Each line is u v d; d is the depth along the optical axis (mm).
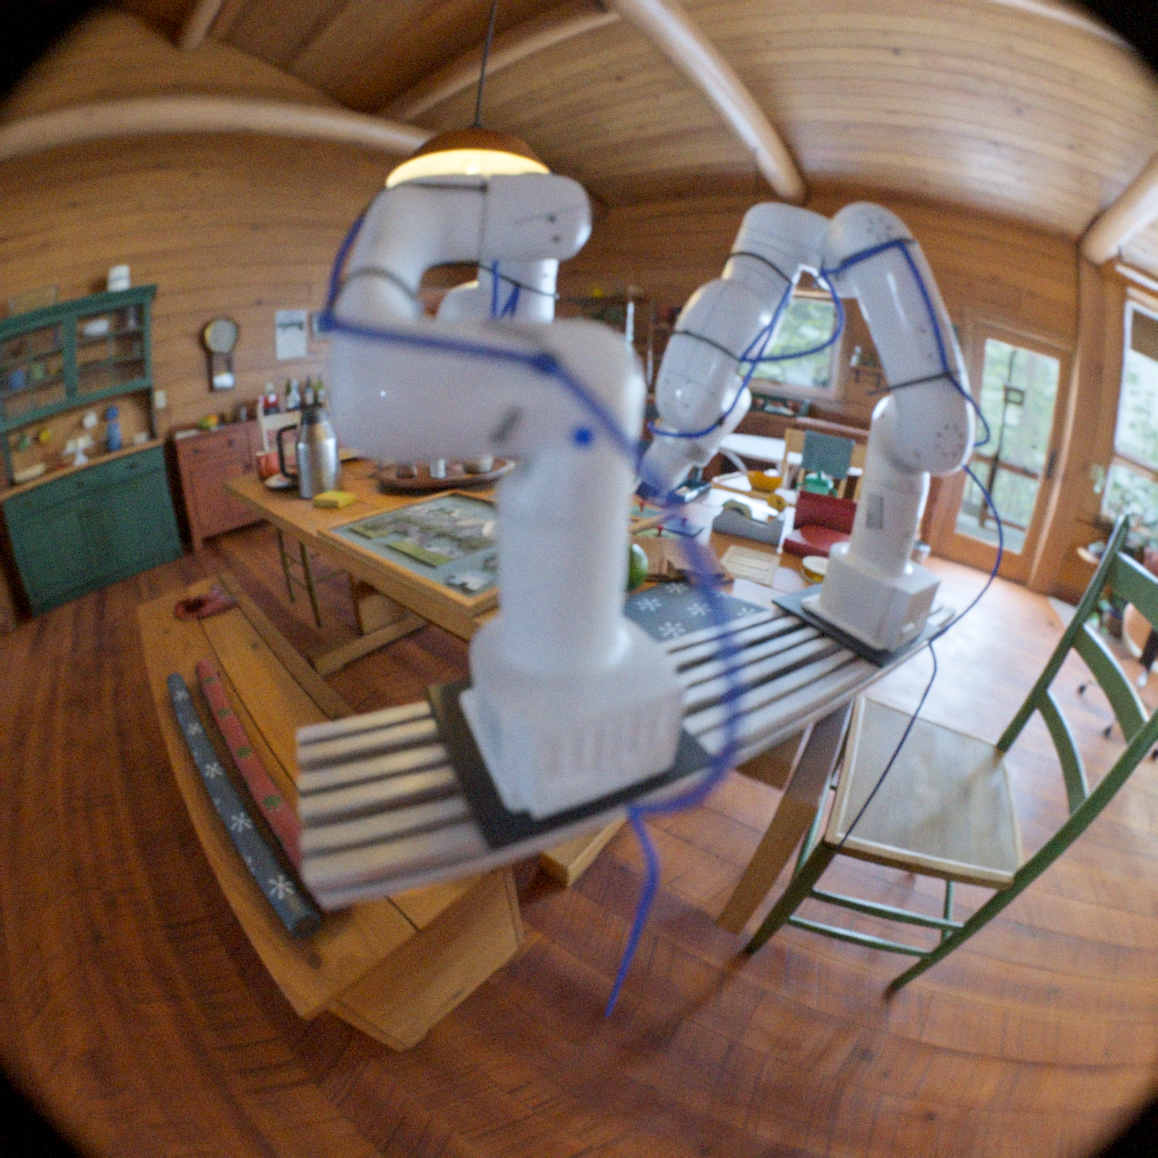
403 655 1800
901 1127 308
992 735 1357
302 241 2788
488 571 705
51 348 1322
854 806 652
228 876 456
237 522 2905
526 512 248
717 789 1257
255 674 894
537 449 237
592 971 764
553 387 213
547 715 256
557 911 900
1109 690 423
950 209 2116
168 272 1986
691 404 436
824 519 968
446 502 1038
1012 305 2156
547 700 268
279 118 1357
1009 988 503
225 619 1093
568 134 2800
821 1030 582
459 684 394
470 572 692
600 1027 643
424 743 346
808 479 1240
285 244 2683
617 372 225
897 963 684
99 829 740
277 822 525
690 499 1167
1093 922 530
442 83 2015
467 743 330
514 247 297
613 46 1712
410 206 235
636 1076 541
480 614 603
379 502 1079
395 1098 443
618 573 281
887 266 281
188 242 1997
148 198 1509
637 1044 607
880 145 1880
